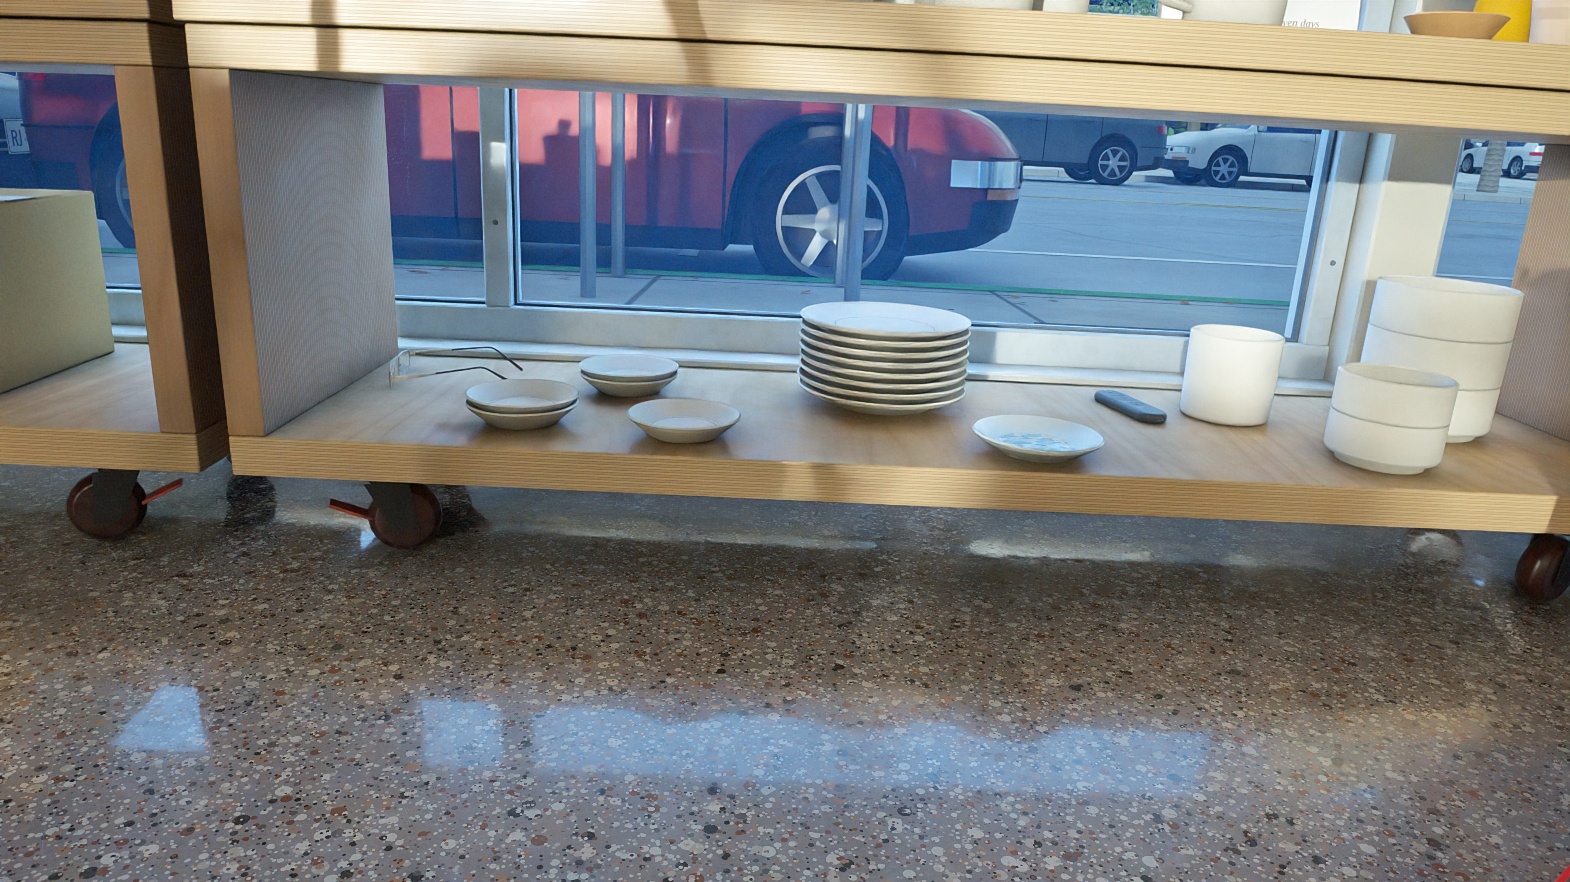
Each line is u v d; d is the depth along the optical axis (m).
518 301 1.521
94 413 1.047
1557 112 0.896
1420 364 1.151
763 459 1.001
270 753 0.745
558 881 0.635
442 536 1.143
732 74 0.894
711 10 0.873
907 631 0.977
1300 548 1.224
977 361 1.514
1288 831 0.711
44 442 0.999
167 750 0.741
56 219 1.176
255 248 0.961
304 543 1.107
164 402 0.987
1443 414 1.019
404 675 0.858
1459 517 1.010
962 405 1.235
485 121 1.419
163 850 0.641
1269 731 0.834
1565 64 0.878
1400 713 0.869
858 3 0.871
